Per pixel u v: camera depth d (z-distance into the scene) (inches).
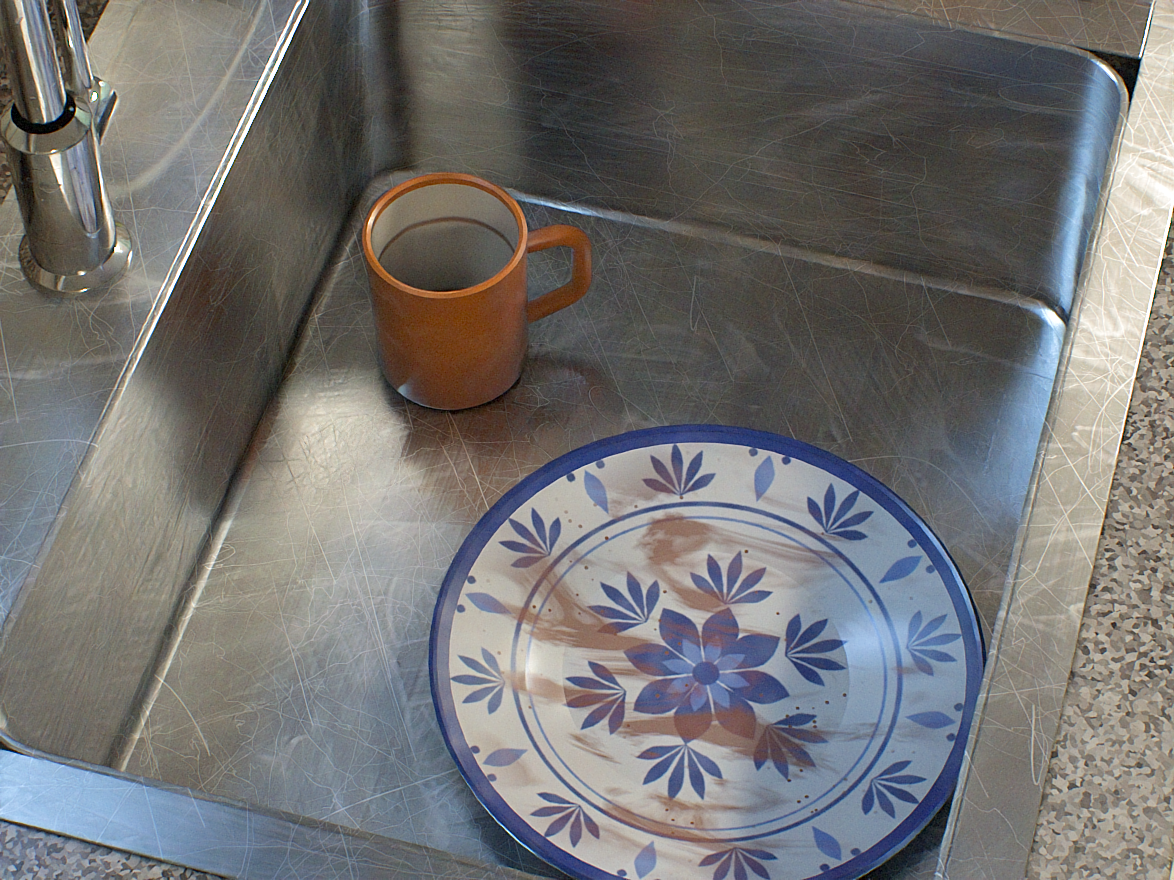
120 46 56.58
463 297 57.60
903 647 56.50
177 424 55.07
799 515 58.08
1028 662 48.27
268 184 57.34
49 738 51.89
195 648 57.29
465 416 60.54
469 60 61.25
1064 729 47.62
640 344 61.60
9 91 56.03
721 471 58.46
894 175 60.41
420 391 60.20
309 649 57.26
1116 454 50.72
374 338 61.75
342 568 58.36
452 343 58.71
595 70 60.42
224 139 55.16
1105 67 56.06
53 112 50.03
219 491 58.60
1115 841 46.41
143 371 52.52
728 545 57.99
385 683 56.79
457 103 62.41
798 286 62.48
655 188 62.78
